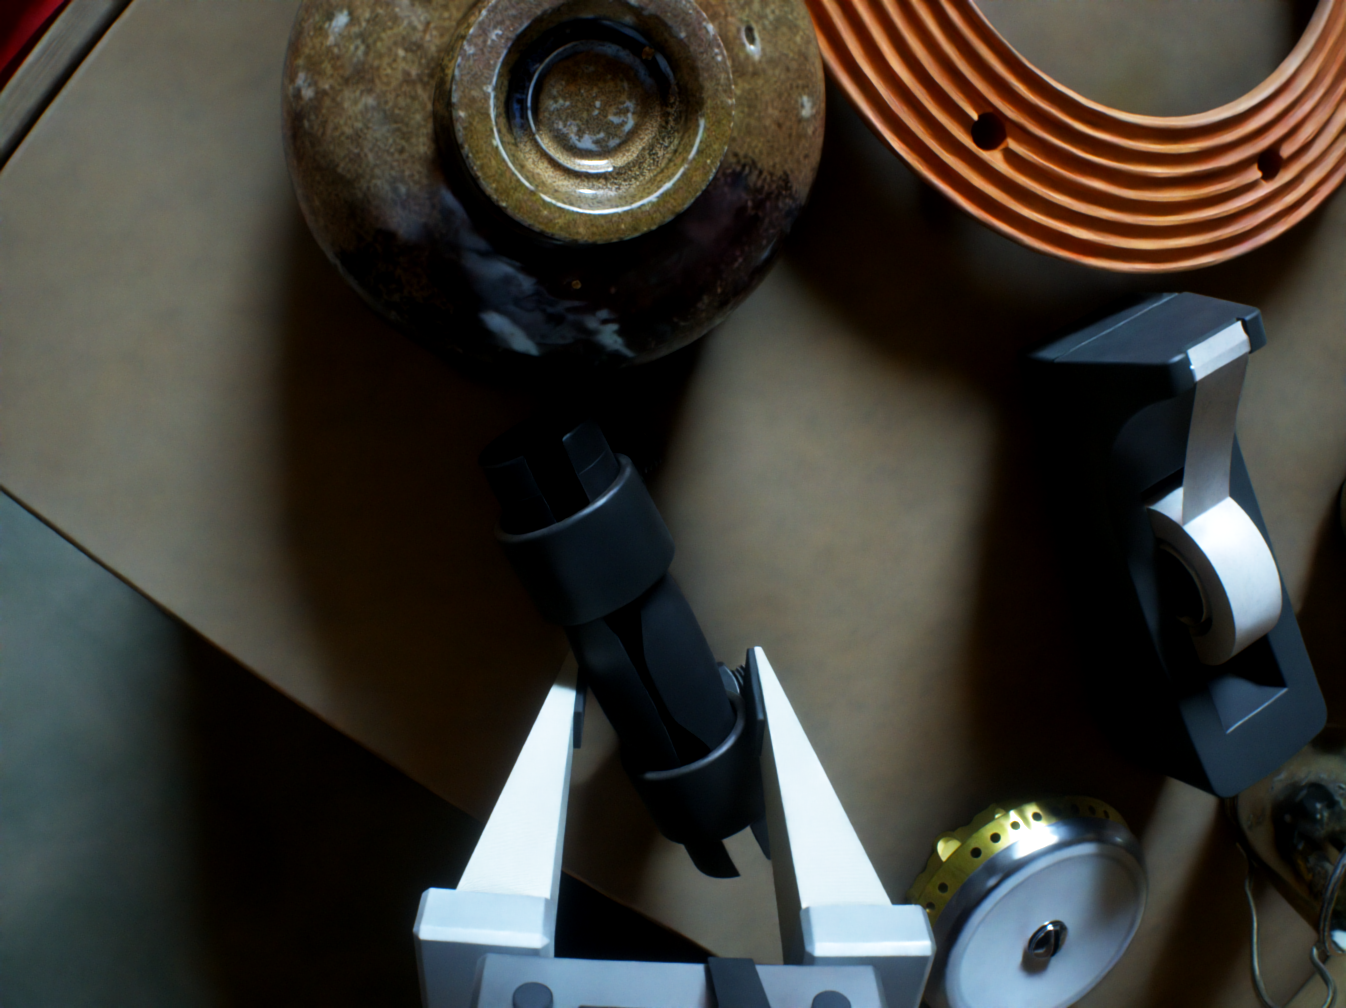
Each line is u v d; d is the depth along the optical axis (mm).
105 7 209
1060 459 300
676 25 182
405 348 256
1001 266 293
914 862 356
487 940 162
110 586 594
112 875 652
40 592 582
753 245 220
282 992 717
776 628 310
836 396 292
